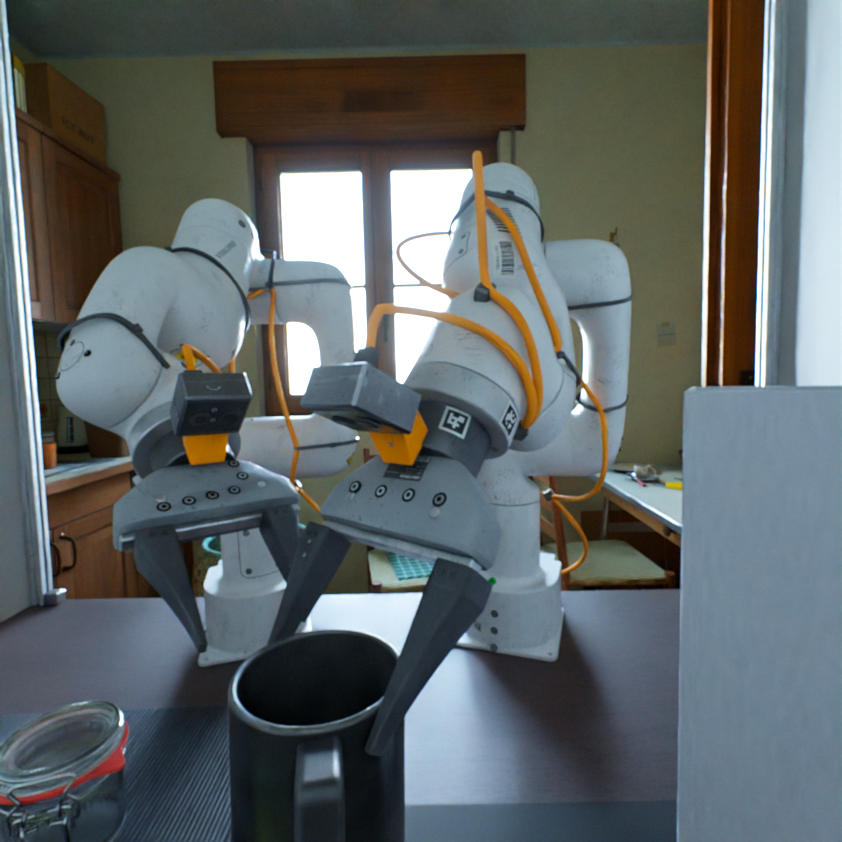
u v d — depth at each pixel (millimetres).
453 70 2175
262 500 335
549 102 2241
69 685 519
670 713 456
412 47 2219
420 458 268
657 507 1460
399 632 613
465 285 354
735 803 224
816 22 596
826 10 581
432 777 389
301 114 2190
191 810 358
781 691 211
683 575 228
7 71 669
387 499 261
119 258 394
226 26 2069
